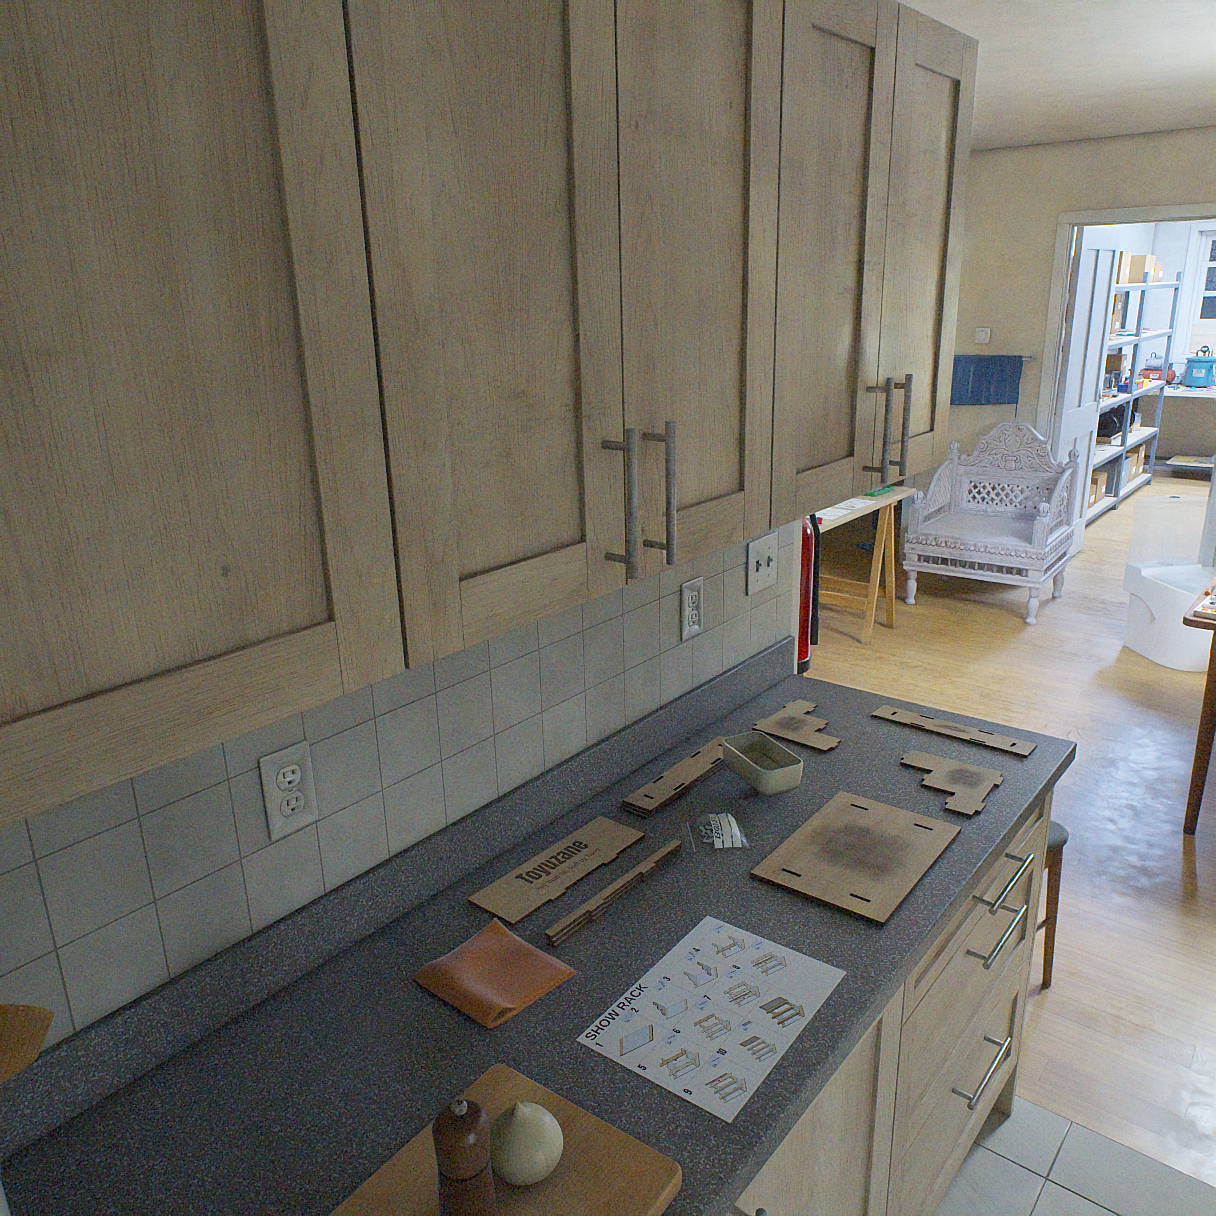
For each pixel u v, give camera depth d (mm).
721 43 1143
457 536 955
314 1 736
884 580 6086
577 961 1305
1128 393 7489
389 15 788
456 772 1465
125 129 657
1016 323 5650
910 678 4575
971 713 4189
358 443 836
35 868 1008
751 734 1794
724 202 1202
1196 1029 2405
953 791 1702
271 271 756
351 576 855
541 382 1008
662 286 1136
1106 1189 1990
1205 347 8643
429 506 910
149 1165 1014
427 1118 1063
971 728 1939
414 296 855
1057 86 3746
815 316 1427
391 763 1362
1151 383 8176
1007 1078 2072
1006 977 1900
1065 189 5323
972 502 5836
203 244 711
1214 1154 2063
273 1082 1117
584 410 1056
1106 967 2629
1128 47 3136
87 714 697
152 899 1116
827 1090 1257
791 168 1292
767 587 2111
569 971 1282
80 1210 966
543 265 981
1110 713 4155
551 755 1635
